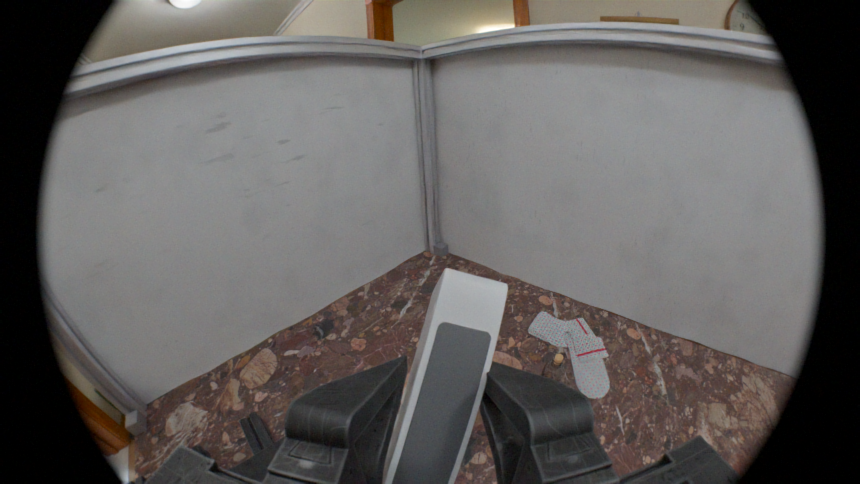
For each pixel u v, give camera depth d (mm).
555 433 53
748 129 249
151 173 311
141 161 290
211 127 382
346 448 53
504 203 725
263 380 465
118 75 193
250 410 391
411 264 895
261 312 564
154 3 867
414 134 791
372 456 75
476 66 617
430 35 3588
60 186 176
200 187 397
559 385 70
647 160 430
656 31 287
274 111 470
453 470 81
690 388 337
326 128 578
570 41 423
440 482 78
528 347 544
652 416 320
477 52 597
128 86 230
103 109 207
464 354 97
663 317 490
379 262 824
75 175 195
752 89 218
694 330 434
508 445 78
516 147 638
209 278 445
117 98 221
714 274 376
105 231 257
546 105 543
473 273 827
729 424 234
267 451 289
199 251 419
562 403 58
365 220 742
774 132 213
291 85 478
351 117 616
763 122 223
